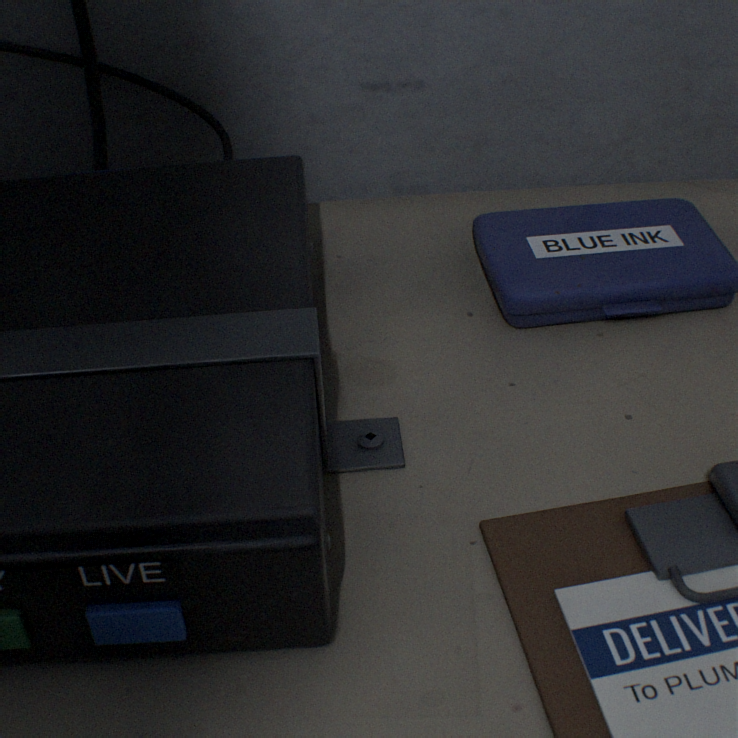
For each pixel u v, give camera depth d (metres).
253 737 0.262
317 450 0.284
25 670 0.280
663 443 0.345
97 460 0.279
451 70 0.459
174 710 0.269
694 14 0.449
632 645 0.275
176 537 0.256
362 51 0.450
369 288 0.424
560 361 0.382
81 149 0.467
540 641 0.280
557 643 0.279
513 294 0.388
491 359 0.384
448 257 0.440
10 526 0.260
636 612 0.284
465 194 0.483
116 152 0.470
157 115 0.461
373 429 0.353
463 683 0.274
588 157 0.490
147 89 0.453
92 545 0.255
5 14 0.426
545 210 0.436
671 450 0.342
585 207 0.437
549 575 0.298
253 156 0.477
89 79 0.433
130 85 0.451
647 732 0.253
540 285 0.391
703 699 0.260
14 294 0.345
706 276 0.393
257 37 0.443
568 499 0.326
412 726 0.264
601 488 0.330
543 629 0.283
